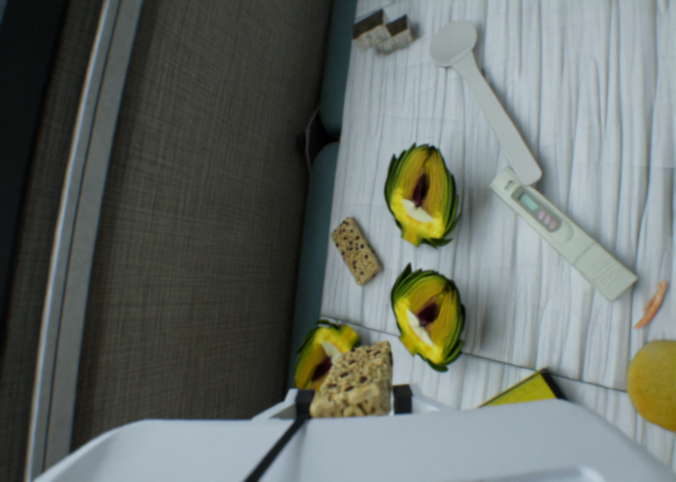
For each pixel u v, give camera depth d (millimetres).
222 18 397
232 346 445
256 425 106
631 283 226
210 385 414
